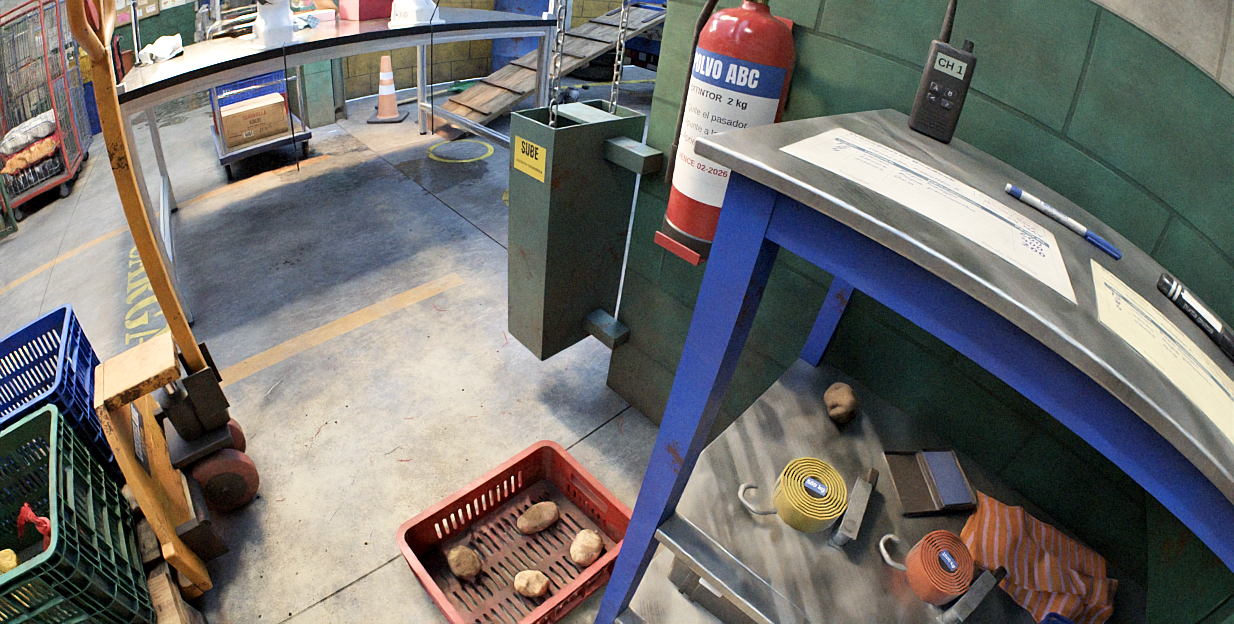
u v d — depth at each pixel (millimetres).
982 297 196
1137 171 357
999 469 641
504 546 960
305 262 1702
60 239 1628
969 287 200
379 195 2194
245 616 710
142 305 1365
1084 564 456
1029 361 200
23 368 626
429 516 857
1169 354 168
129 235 1725
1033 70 427
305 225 1919
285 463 1031
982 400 641
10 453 425
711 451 632
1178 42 236
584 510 1041
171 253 1290
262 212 1983
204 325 1350
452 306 1598
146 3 5107
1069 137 423
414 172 2431
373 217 2020
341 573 851
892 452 640
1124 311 201
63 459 473
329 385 1255
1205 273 300
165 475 770
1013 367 209
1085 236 308
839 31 611
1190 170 287
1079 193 437
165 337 725
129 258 1581
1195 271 314
